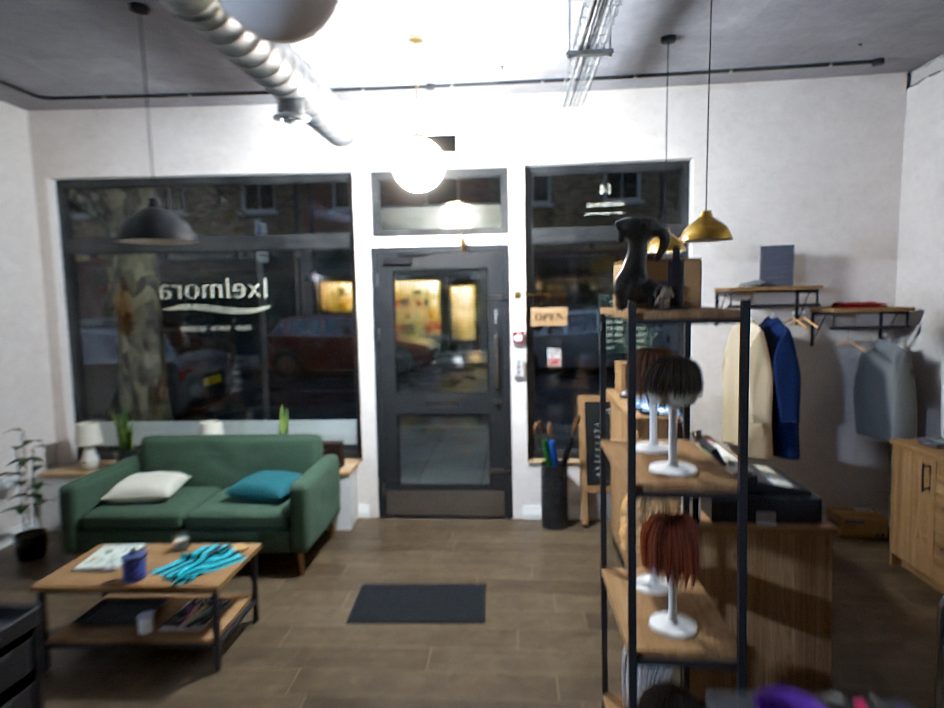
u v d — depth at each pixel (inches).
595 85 176.63
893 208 178.34
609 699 99.54
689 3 128.50
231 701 110.04
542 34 141.33
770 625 105.70
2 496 182.48
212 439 182.57
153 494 164.41
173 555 131.09
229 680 115.95
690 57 157.77
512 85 174.88
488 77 168.08
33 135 194.28
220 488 178.01
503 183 189.01
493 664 118.59
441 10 128.57
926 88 167.46
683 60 159.64
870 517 175.10
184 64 156.29
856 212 179.10
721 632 80.37
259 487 161.90
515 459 192.42
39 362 196.34
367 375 193.45
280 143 189.07
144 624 121.10
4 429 183.21
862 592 145.07
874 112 176.52
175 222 126.44
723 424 183.68
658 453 88.21
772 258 175.98
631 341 72.52
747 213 181.18
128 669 120.57
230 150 190.35
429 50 149.03
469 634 128.98
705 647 77.08
